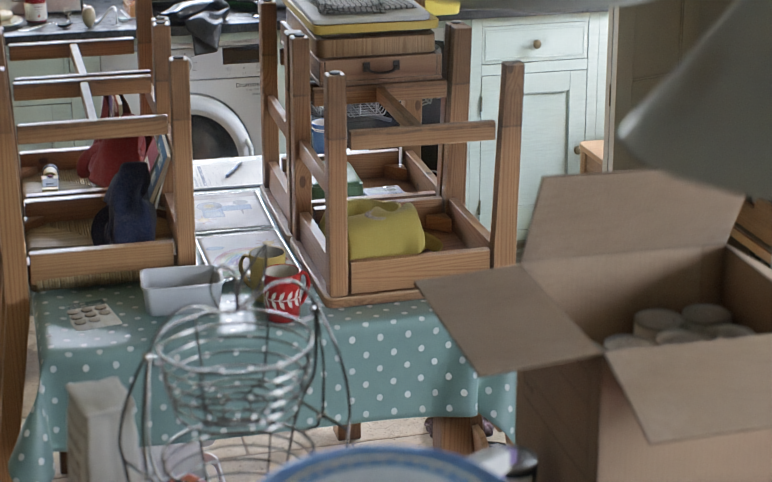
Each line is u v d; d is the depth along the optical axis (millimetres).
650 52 4688
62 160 4221
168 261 3549
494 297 2184
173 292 3360
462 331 2085
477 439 3973
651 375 1954
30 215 3819
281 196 3941
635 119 1188
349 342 3332
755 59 1103
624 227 2285
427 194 3858
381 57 3705
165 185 3868
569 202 2219
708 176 1082
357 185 3911
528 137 5802
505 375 3417
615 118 4666
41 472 3157
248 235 3800
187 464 3731
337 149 3321
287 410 2035
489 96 5711
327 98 3288
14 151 3763
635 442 2034
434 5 5477
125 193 3595
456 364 3396
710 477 2077
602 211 2248
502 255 3487
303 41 3617
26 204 3809
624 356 1982
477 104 5708
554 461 2194
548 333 2059
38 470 3153
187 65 3429
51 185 3996
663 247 2340
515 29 5667
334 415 3374
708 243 2357
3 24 5295
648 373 1957
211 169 4346
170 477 2048
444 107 3800
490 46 5662
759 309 2270
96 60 5321
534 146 5818
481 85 5694
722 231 2342
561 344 2025
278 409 3336
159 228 3794
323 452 1511
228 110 5504
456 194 3826
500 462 1812
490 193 5816
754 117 1083
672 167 1106
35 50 4125
